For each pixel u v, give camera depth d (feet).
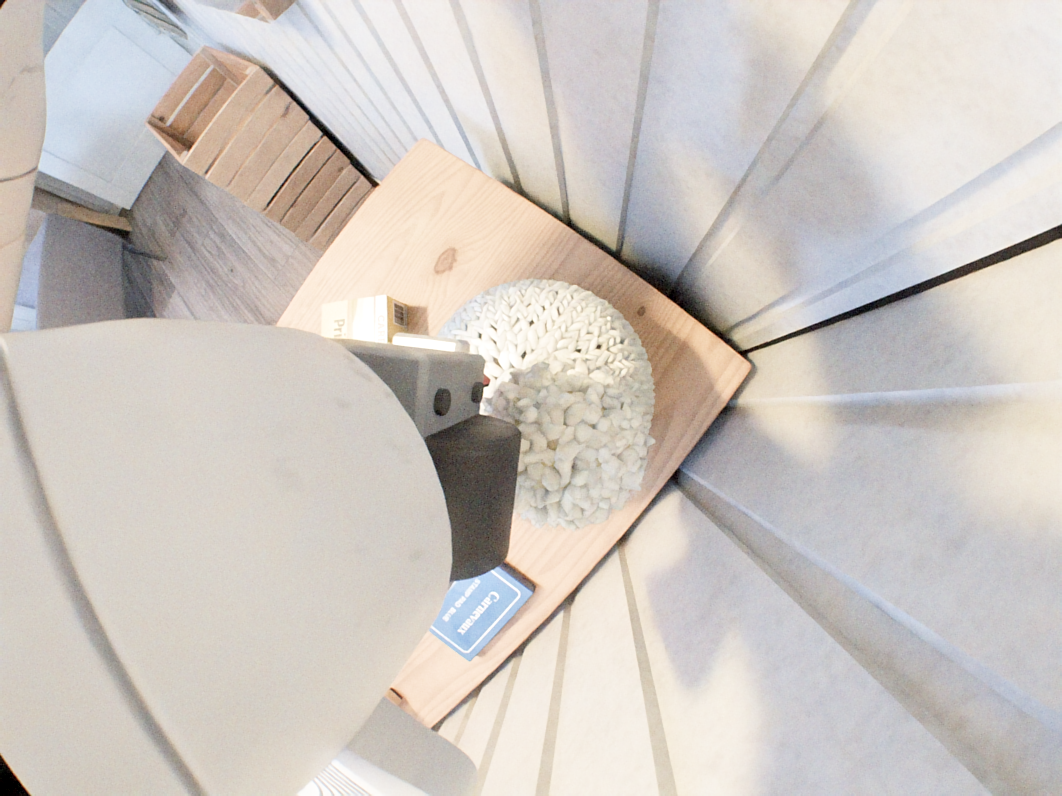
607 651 0.735
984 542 0.221
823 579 0.417
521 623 1.150
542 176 1.403
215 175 2.477
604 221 1.413
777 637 0.389
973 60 0.215
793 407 0.847
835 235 0.659
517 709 0.841
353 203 4.166
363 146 3.003
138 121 4.202
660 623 0.654
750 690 0.356
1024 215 0.297
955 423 0.357
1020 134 0.229
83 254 3.145
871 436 0.484
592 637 0.853
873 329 0.654
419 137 1.871
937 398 0.402
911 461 0.377
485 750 0.769
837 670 0.279
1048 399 0.228
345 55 1.347
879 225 0.549
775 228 0.786
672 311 1.170
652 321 1.174
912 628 0.249
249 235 4.695
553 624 1.170
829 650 0.307
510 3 0.635
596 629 0.871
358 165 4.246
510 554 1.168
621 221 1.337
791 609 0.404
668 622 0.634
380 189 1.290
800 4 0.325
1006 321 0.316
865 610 0.322
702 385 1.149
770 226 0.793
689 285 1.447
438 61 1.027
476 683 1.148
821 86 0.433
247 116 2.980
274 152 2.853
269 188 3.065
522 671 1.045
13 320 3.737
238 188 2.765
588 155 1.060
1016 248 0.396
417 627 0.169
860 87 0.371
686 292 1.479
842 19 0.308
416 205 1.270
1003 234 0.348
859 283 0.713
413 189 1.276
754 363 1.285
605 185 1.161
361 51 1.231
